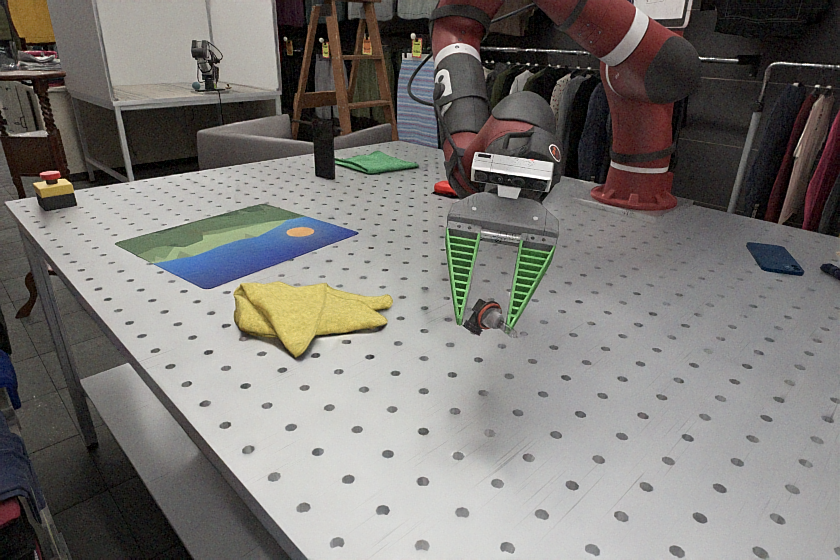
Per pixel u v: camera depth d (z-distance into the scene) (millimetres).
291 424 576
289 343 705
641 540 449
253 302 752
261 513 485
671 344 742
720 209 2603
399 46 3887
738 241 1132
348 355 700
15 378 1284
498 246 1073
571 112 2614
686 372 680
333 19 3019
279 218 1202
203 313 795
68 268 932
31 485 743
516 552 437
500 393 633
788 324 801
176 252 1007
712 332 775
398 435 563
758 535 455
